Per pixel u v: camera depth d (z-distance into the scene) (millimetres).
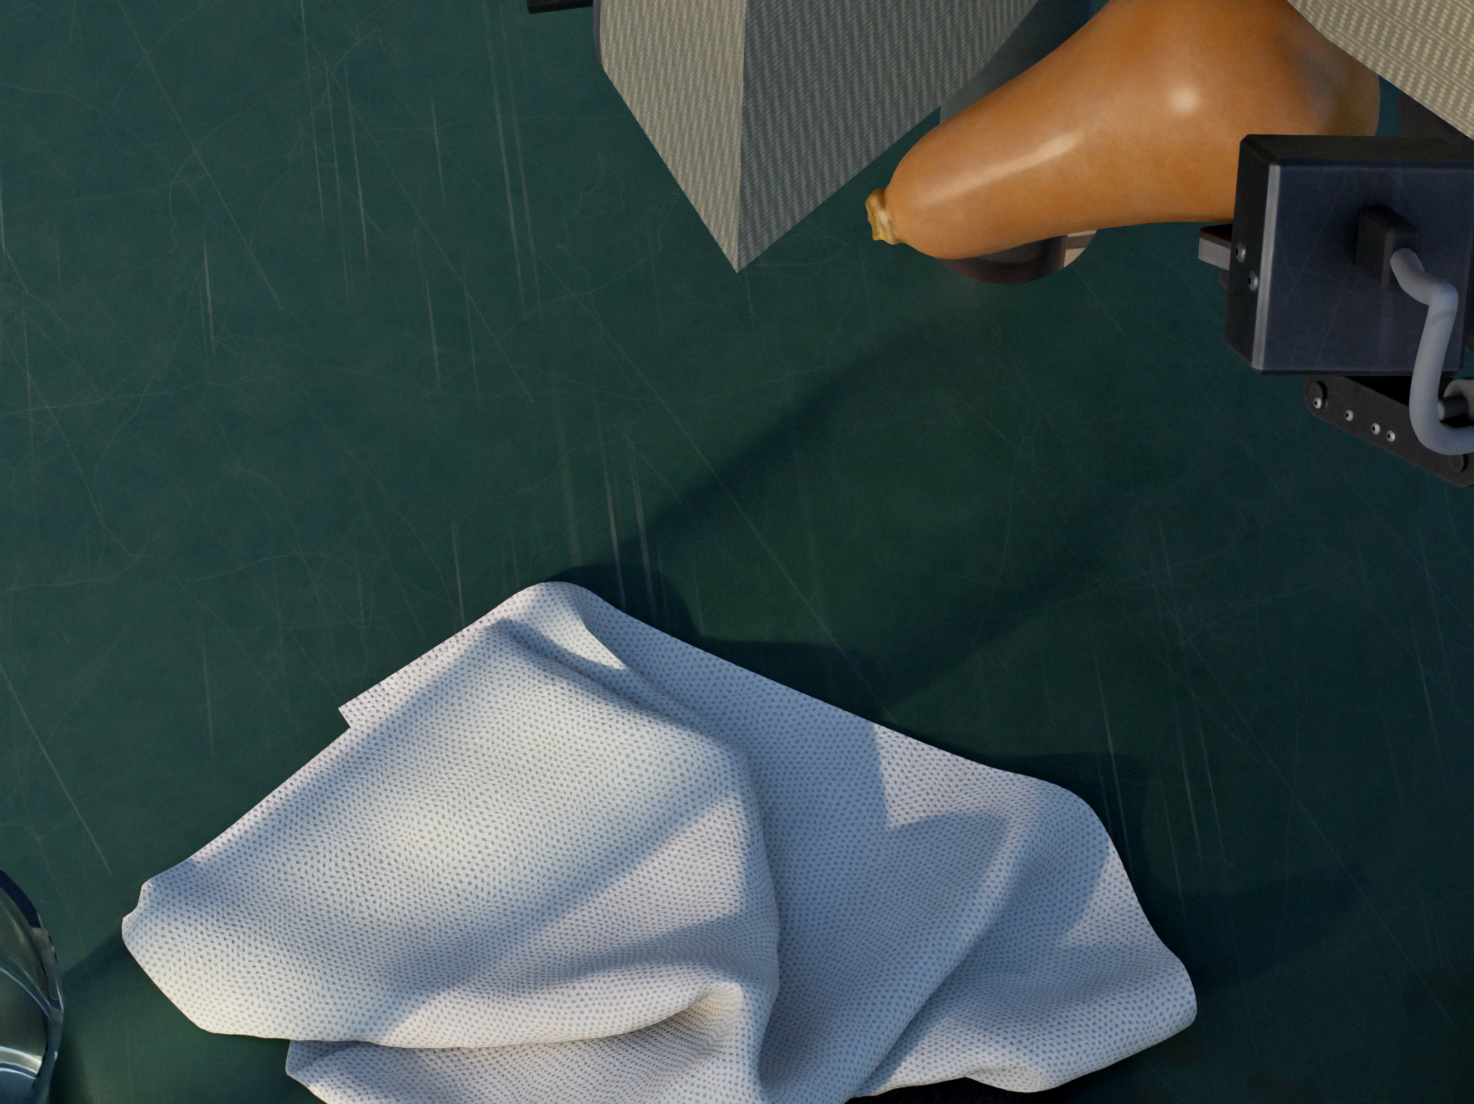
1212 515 1122
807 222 1157
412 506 1127
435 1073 1058
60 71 1179
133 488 1130
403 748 1096
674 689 1105
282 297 1151
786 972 1064
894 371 1140
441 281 1152
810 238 1156
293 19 1184
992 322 1145
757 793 1093
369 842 1088
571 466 1131
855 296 1149
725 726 1101
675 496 1127
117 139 1171
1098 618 1112
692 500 1126
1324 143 785
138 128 1172
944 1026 1045
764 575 1118
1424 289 740
